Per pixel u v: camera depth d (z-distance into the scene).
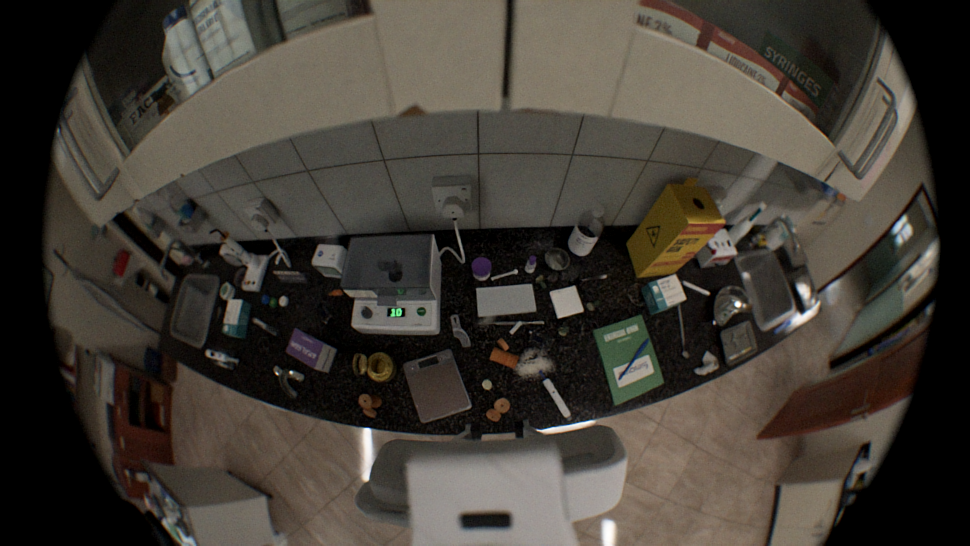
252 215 0.547
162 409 0.647
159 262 0.896
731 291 0.667
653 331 0.631
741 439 0.933
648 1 0.100
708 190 0.597
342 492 0.887
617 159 0.536
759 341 0.571
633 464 1.017
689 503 0.765
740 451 0.879
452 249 0.760
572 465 0.138
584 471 0.117
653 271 0.695
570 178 0.587
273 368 0.535
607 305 0.678
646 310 0.666
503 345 0.592
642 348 0.592
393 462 0.148
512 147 0.508
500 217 0.700
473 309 0.672
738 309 0.644
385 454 0.157
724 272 0.730
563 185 0.606
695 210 0.511
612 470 0.114
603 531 0.779
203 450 0.705
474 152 0.515
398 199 0.615
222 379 0.475
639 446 1.077
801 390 0.888
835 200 0.408
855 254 0.565
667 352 0.595
